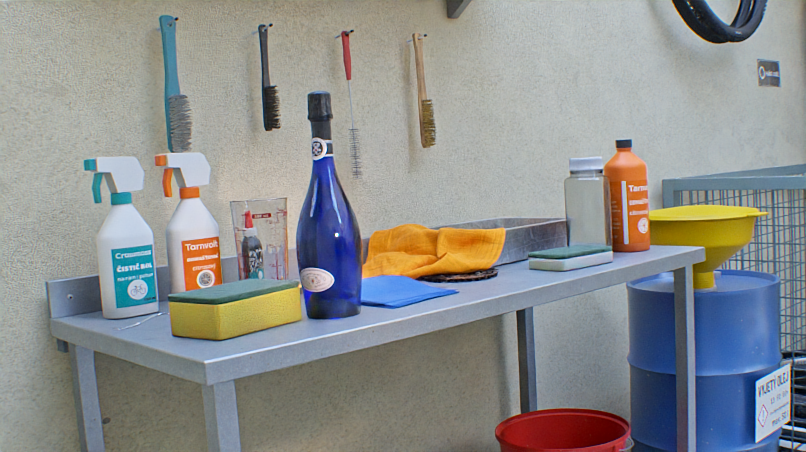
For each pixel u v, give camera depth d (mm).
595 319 2403
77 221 1415
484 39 2087
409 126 1923
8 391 1333
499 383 2132
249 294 1140
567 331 2316
